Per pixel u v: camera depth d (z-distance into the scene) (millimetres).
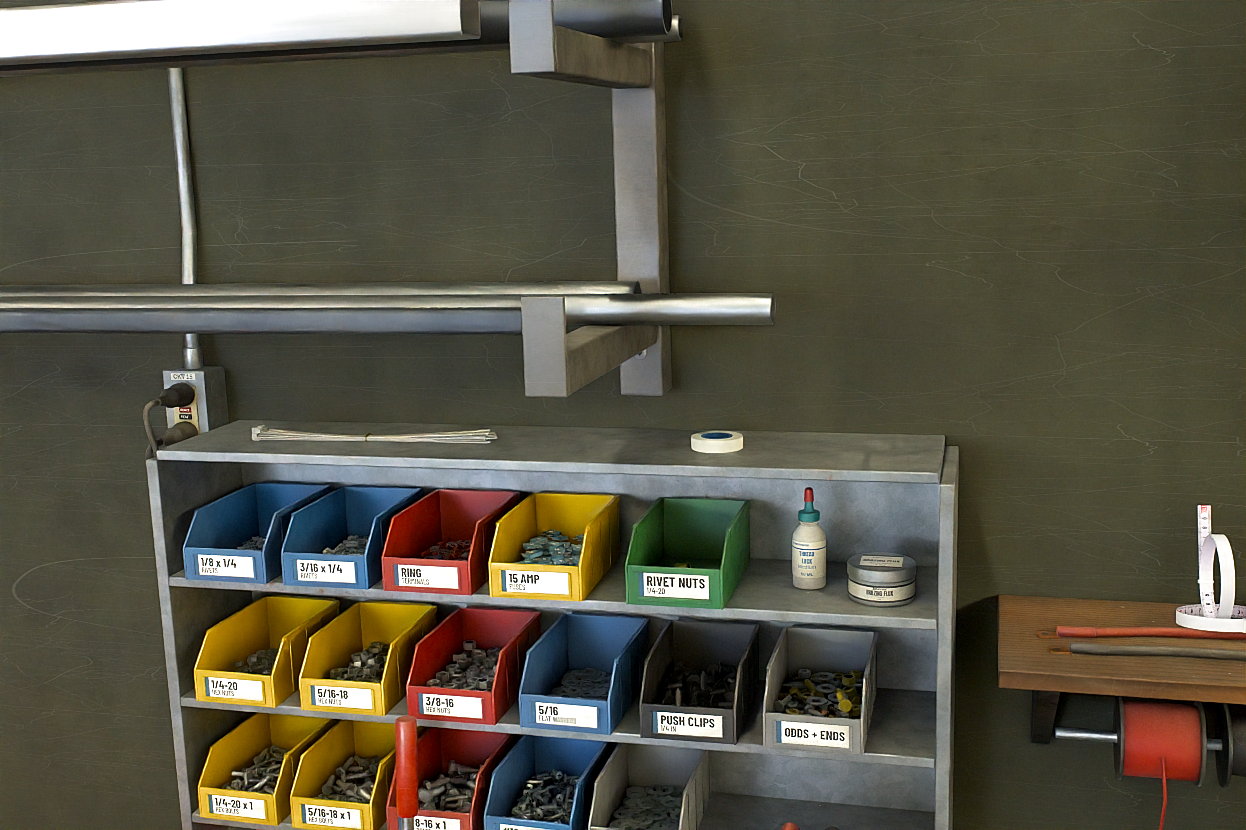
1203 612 1439
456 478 1691
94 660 1890
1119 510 1498
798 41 1490
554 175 1589
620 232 1531
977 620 1562
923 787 1613
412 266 1656
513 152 1597
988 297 1490
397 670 1598
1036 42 1428
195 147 1700
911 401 1533
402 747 1500
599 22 1301
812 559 1482
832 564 1579
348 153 1650
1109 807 1564
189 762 1665
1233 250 1418
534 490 1667
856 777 1632
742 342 1570
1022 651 1374
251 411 1752
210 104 1684
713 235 1555
